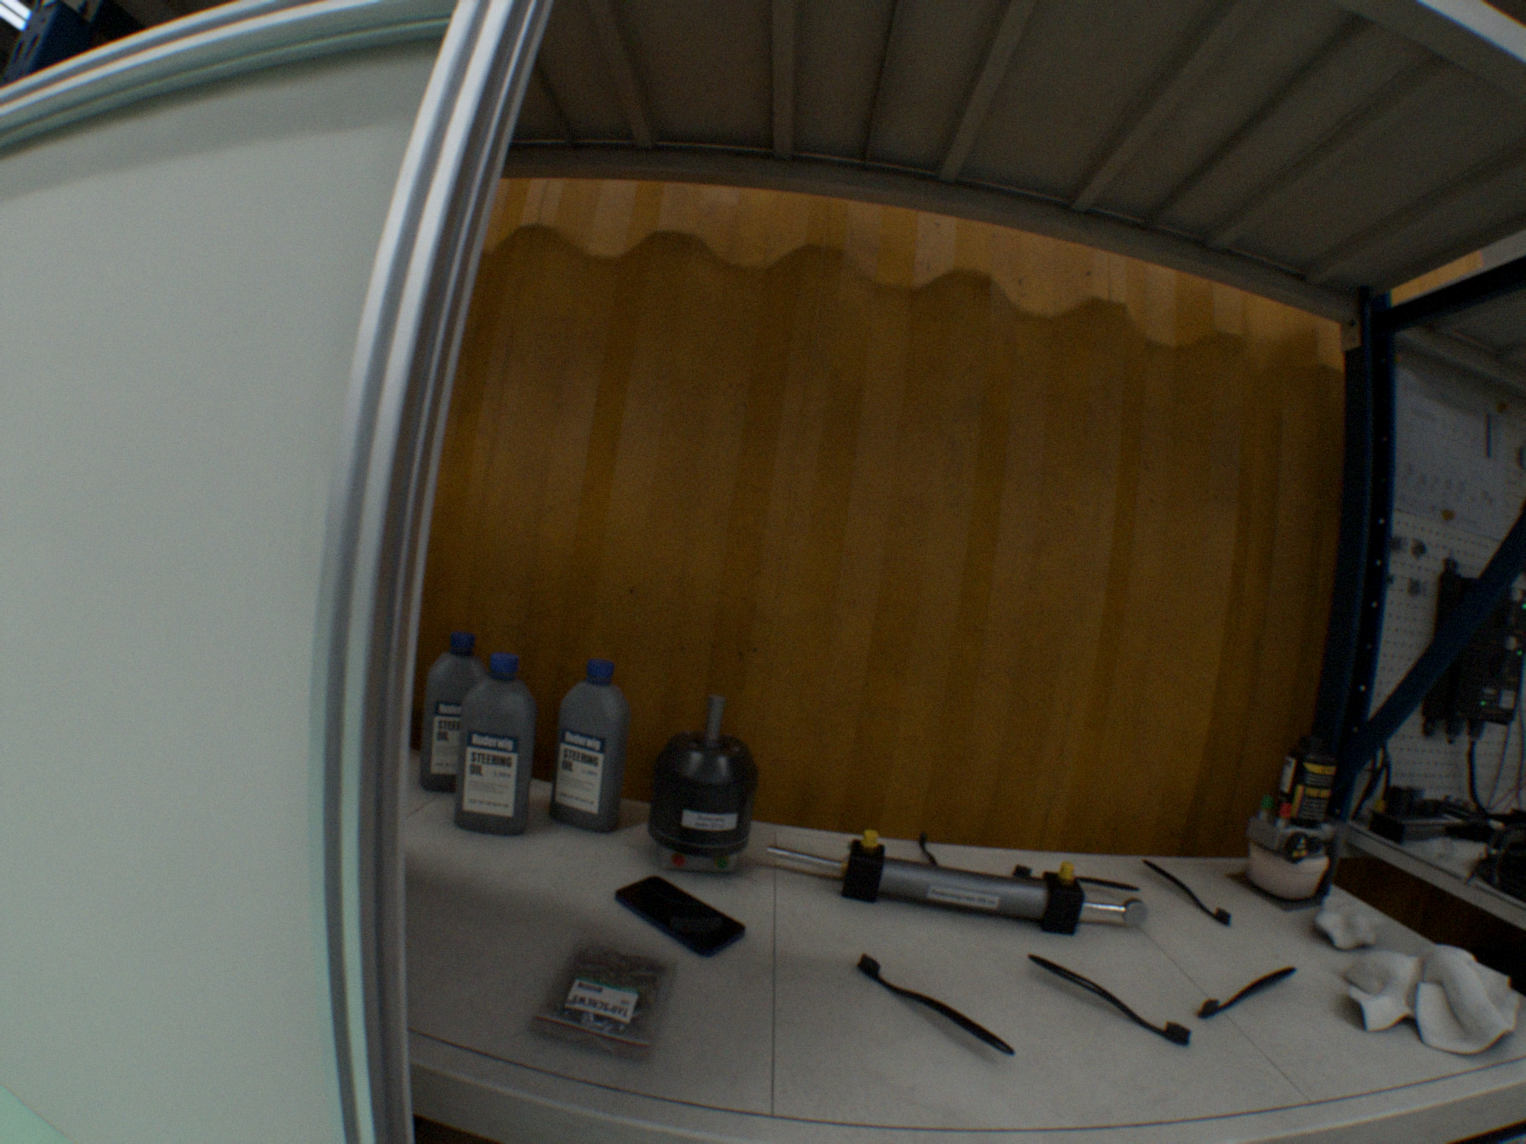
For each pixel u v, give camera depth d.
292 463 0.261
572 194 1.082
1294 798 0.748
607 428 1.079
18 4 2.176
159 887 0.271
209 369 0.267
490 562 1.076
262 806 0.263
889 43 0.628
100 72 0.250
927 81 0.703
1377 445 0.857
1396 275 0.752
